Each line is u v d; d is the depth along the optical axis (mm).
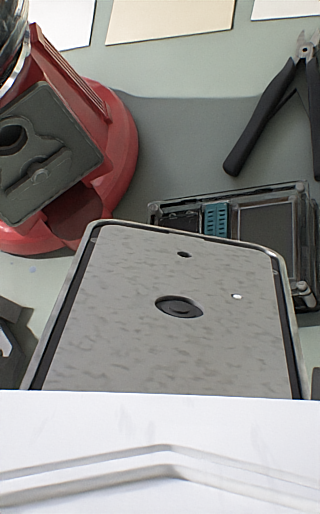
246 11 667
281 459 80
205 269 230
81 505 71
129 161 628
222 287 220
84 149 586
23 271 638
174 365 179
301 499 72
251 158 607
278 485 74
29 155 561
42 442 83
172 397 99
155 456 79
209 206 568
